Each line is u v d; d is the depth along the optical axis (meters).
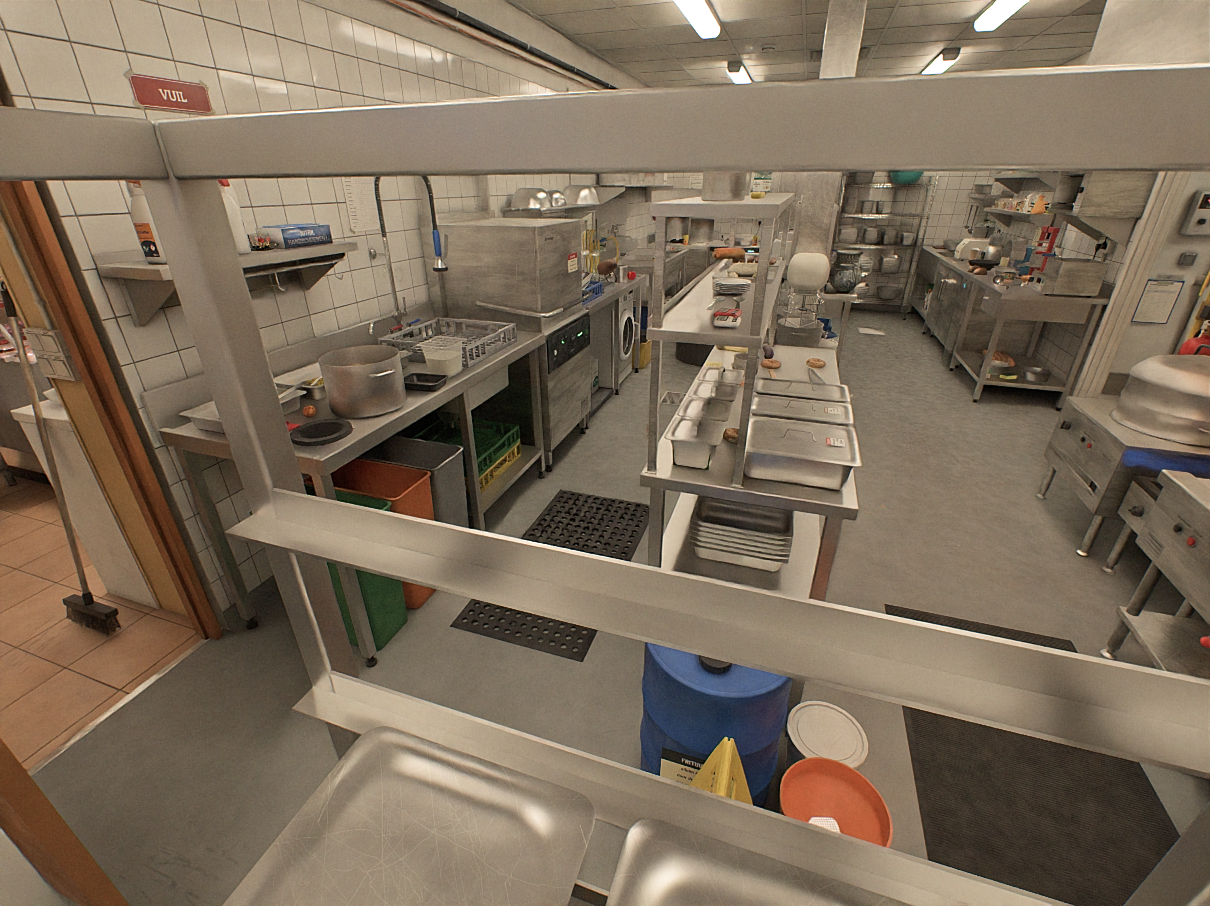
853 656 0.241
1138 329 4.156
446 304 3.235
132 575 2.319
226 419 0.316
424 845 0.316
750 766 1.380
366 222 2.655
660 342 1.430
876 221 7.362
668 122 0.179
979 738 1.800
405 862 0.308
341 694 0.408
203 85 1.860
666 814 0.331
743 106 0.170
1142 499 2.333
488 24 3.379
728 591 0.251
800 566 1.809
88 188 1.601
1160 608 2.347
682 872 0.303
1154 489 2.294
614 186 5.409
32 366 2.852
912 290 7.519
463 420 2.488
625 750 1.777
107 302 1.689
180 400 1.920
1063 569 2.591
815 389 1.958
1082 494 2.679
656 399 1.501
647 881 0.298
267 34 2.050
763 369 2.490
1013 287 4.425
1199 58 1.692
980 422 4.188
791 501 1.479
